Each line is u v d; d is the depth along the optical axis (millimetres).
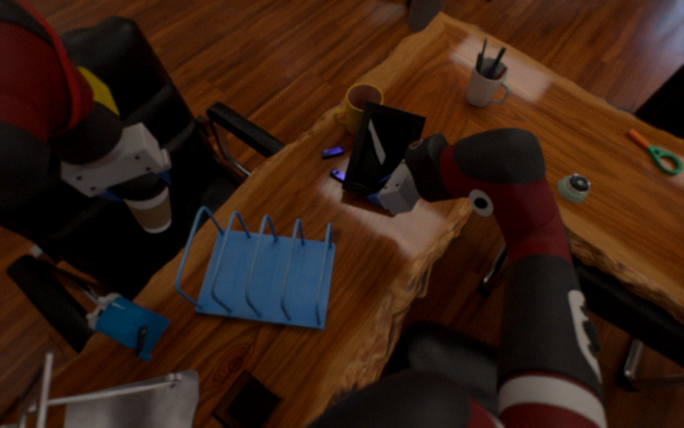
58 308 764
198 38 2173
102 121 392
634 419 1319
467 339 1012
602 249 790
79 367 647
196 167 1085
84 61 744
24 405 448
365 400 220
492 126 940
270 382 647
